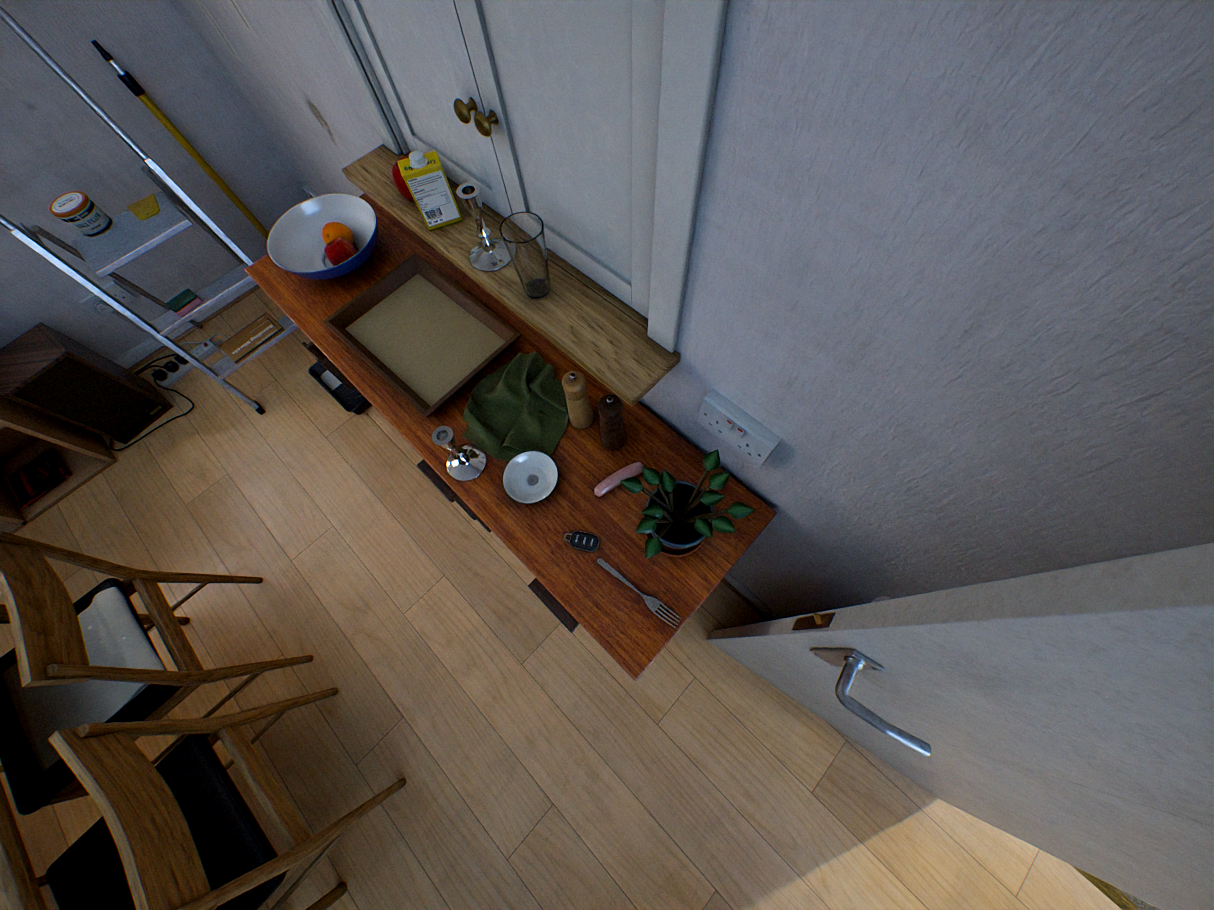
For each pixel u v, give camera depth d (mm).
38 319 1805
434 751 1450
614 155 599
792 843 1313
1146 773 374
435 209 903
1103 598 248
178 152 1795
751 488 965
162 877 740
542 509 942
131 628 1181
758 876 1288
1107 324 334
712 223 535
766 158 432
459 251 910
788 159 418
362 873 1335
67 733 813
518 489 953
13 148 1507
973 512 559
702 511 830
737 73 397
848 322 496
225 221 2044
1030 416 424
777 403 690
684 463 967
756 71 385
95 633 1195
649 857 1317
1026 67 275
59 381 1680
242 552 1746
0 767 1391
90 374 1740
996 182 323
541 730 1458
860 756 1389
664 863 1310
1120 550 454
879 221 399
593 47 507
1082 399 382
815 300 507
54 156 1579
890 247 407
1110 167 279
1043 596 288
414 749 1455
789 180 431
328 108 1190
